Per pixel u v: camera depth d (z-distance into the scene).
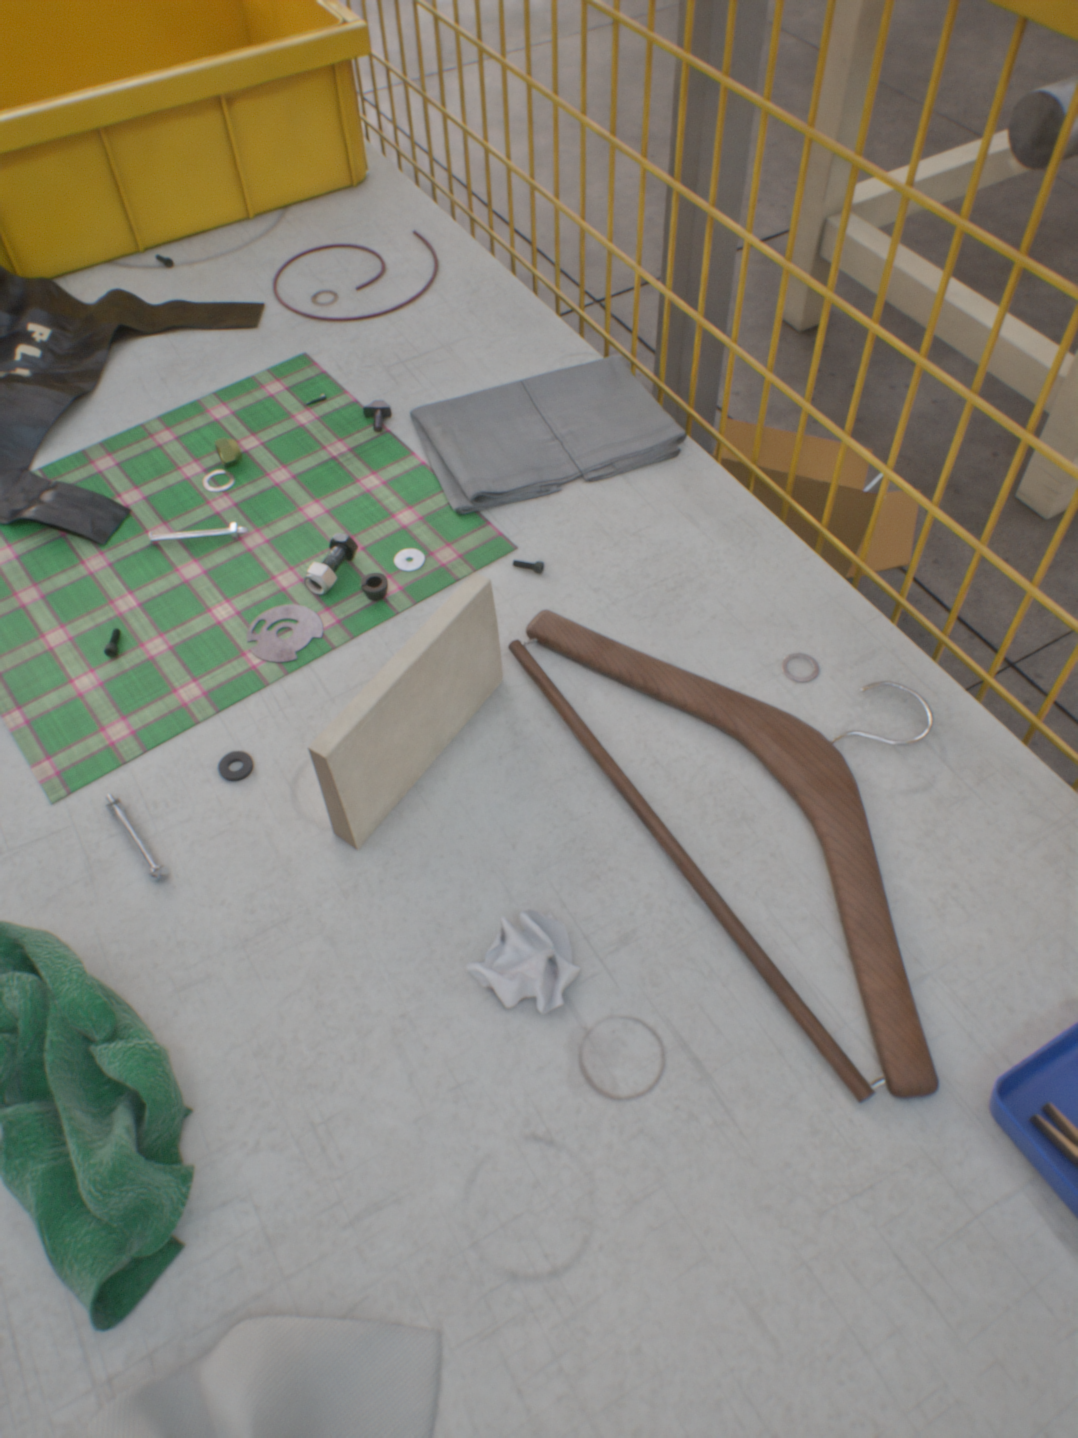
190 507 0.944
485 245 2.658
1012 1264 0.569
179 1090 0.622
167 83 1.085
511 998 0.656
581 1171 0.604
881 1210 0.587
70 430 1.017
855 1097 0.617
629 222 2.702
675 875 0.714
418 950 0.687
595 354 1.064
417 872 0.721
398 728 0.709
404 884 0.716
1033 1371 0.540
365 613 0.862
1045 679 1.791
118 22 1.354
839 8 1.927
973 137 2.910
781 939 0.684
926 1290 0.563
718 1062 0.638
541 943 0.678
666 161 2.883
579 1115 0.622
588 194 2.791
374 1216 0.593
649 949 0.683
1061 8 0.560
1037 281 2.490
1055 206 2.685
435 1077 0.638
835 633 0.836
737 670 0.817
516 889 0.711
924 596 1.911
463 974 0.676
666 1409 0.535
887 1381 0.539
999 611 1.884
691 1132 0.615
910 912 0.692
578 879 0.714
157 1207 0.586
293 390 1.041
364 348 1.082
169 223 1.196
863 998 0.650
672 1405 0.536
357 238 1.208
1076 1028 0.615
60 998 0.634
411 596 0.872
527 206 2.764
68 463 0.986
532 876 0.717
